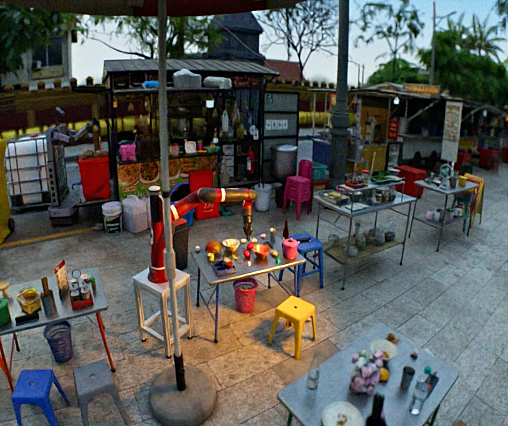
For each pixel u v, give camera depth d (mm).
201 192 2482
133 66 4555
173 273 1731
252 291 2872
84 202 4587
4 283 2012
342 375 1534
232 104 6511
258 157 5736
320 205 3592
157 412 1808
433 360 1563
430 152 9190
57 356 2167
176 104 5864
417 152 8805
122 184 4700
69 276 2339
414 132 9374
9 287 2109
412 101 10264
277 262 2646
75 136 4342
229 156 5878
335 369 1576
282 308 2480
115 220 4440
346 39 4925
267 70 5545
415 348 1669
